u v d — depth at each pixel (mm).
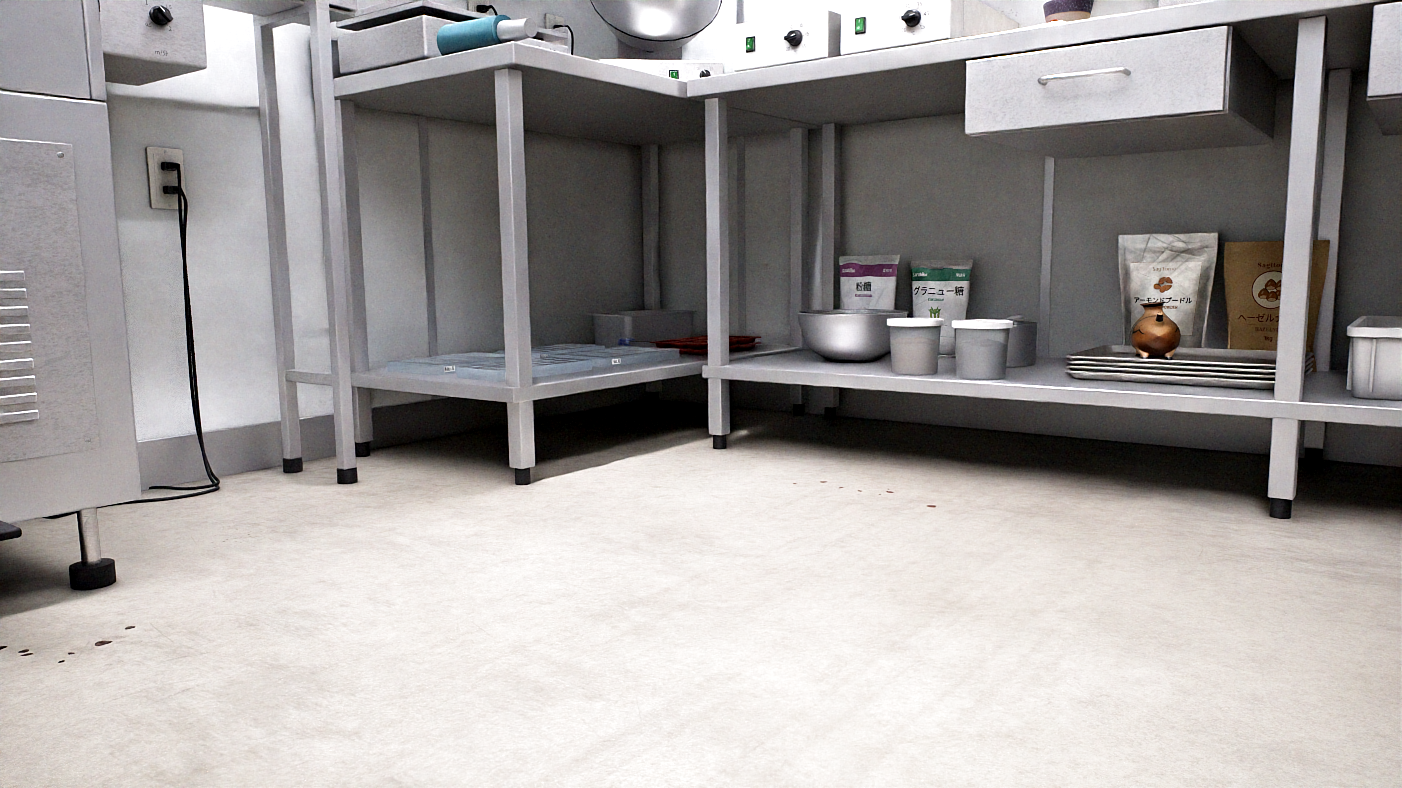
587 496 1888
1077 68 1730
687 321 2942
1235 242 2107
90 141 1298
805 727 937
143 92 1940
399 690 1030
